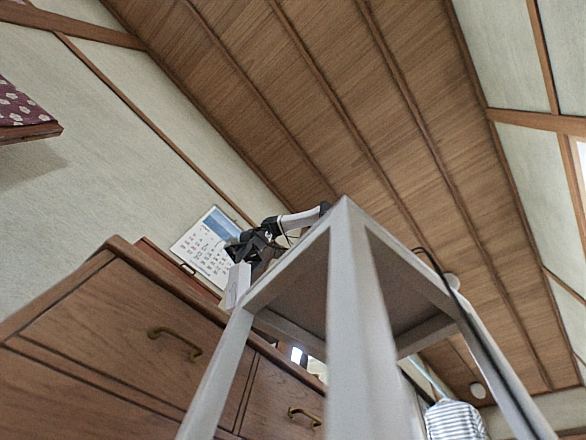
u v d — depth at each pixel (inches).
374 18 61.68
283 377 23.45
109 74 50.58
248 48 66.10
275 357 23.17
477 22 54.23
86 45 49.45
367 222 14.27
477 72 65.03
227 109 74.66
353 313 7.02
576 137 47.76
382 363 6.02
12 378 10.69
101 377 13.03
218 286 45.25
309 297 18.99
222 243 52.10
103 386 12.92
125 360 14.23
